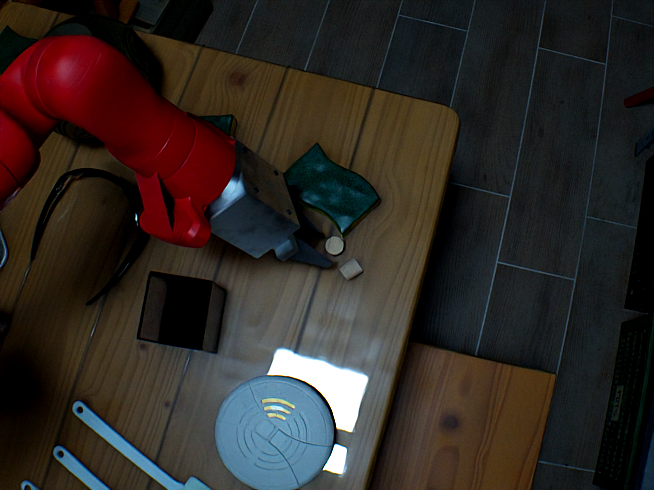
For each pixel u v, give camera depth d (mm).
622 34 1807
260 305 775
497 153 1661
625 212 1589
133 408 718
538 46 1792
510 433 1006
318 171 822
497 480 972
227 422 684
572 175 1633
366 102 888
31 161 462
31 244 804
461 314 1492
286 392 699
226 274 791
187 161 570
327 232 813
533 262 1541
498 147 1668
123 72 506
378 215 822
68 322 762
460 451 995
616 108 1710
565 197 1609
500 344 1460
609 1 1854
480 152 1663
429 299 1509
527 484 967
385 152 858
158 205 574
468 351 1455
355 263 776
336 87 898
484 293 1512
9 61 892
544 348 1453
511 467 981
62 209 825
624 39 1800
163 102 559
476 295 1511
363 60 1777
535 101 1722
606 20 1826
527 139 1677
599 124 1692
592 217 1586
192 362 744
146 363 742
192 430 709
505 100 1724
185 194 586
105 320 764
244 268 794
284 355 749
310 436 677
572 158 1653
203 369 741
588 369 1427
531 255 1549
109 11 1479
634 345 1349
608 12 1838
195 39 1805
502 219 1589
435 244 1565
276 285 785
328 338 758
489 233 1574
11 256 796
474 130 1689
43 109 495
